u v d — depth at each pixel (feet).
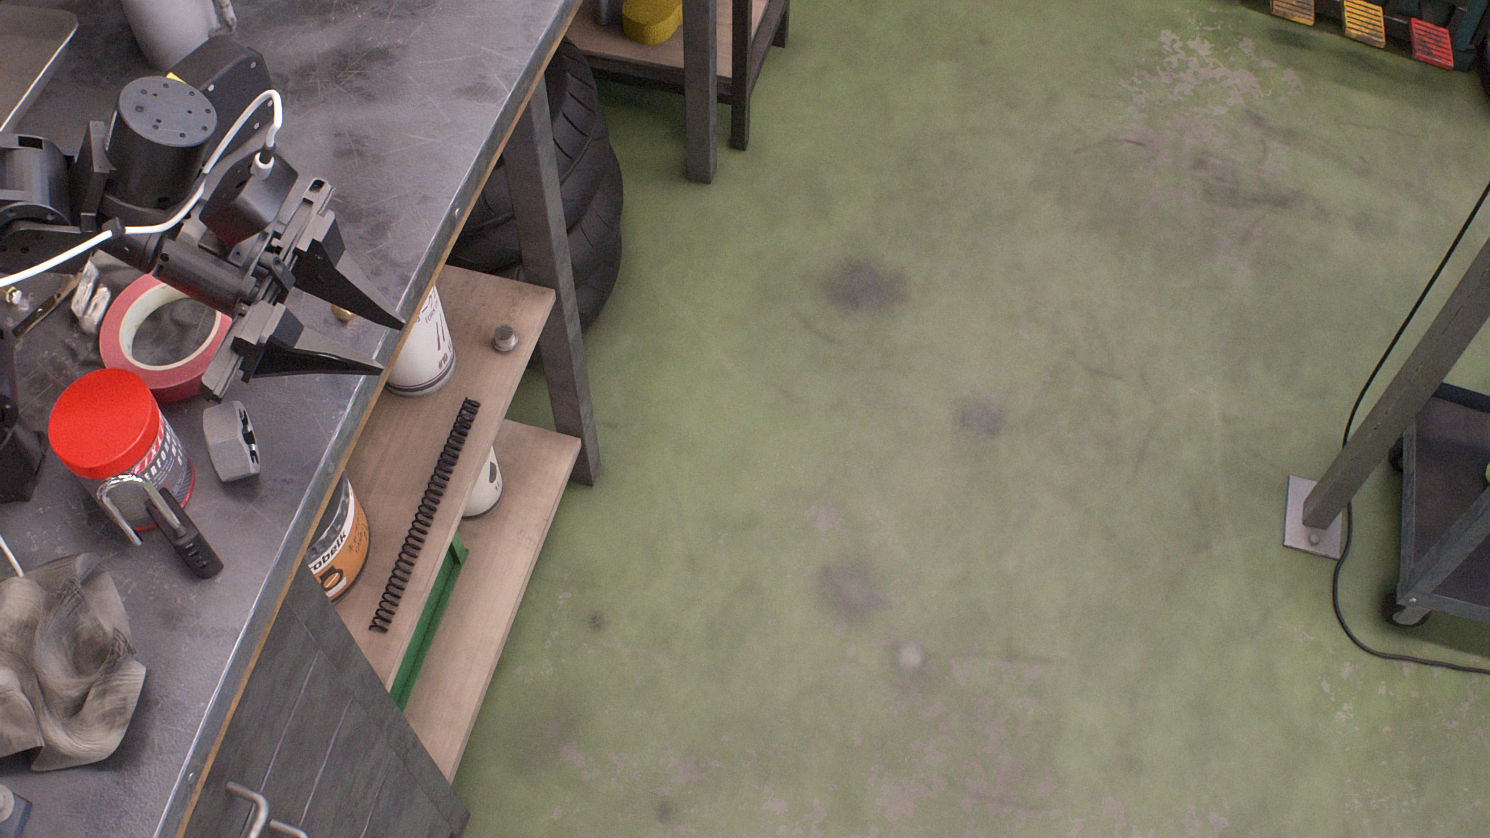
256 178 2.307
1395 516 6.073
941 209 6.986
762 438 6.262
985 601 5.849
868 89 7.434
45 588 2.741
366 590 4.214
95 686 2.549
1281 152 7.278
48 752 2.555
